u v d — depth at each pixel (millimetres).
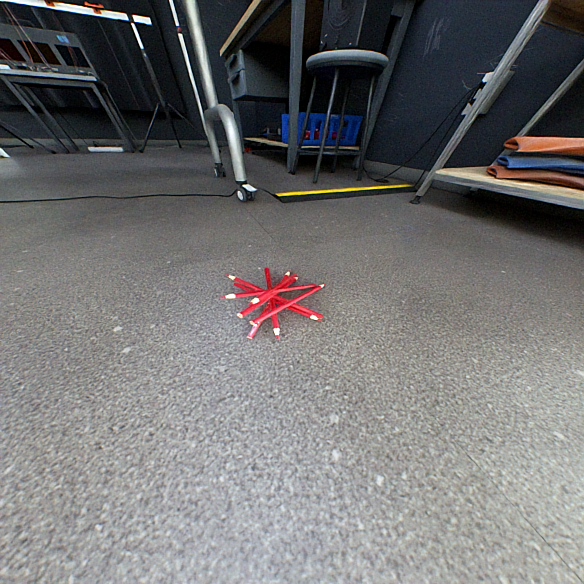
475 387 207
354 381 209
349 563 121
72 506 136
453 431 176
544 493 147
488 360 232
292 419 180
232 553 123
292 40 750
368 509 138
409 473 153
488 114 715
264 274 358
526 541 129
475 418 184
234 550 124
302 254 418
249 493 143
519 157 497
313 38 1107
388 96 1005
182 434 170
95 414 180
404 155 1038
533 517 137
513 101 654
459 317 285
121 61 1789
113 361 220
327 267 381
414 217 616
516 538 130
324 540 127
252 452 161
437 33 760
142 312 278
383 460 159
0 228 484
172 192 780
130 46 1723
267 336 251
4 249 406
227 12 1862
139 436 168
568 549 127
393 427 177
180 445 164
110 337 245
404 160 1047
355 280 350
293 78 828
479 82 641
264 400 192
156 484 146
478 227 563
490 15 635
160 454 159
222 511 136
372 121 1078
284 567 119
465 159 819
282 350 236
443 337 256
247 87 1320
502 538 130
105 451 160
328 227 537
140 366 216
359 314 285
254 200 720
